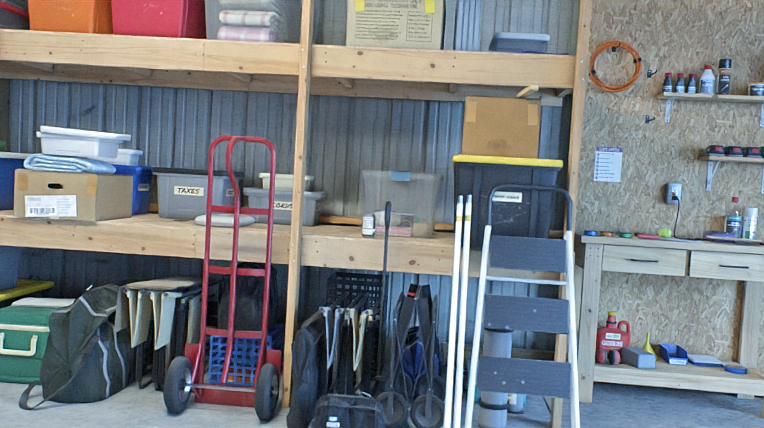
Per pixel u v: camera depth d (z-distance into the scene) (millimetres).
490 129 3591
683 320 4412
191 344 3641
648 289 4421
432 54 3607
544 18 4564
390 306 4718
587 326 4039
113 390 3703
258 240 3729
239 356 4512
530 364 3222
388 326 4729
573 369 3205
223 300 3934
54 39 3772
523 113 3571
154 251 3780
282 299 4782
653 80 4360
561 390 3184
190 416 3459
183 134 4787
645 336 4436
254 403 3380
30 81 4857
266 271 3577
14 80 4864
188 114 4773
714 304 4392
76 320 3590
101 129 4847
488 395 3478
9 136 4891
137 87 4810
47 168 3811
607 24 4368
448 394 3187
